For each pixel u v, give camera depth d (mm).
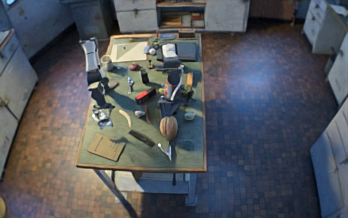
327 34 2835
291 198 1945
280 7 3261
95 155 1380
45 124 2572
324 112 2499
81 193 2076
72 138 2451
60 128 2533
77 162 1352
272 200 1957
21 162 2266
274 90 2732
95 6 2999
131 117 1538
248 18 3619
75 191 2086
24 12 2686
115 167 1331
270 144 2311
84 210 1972
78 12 3062
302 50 3168
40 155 2324
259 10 3349
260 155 2246
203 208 1969
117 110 1576
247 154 2263
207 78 2885
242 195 2016
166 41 1986
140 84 1705
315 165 2001
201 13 3555
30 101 2800
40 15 2948
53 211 1949
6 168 2212
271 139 2344
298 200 1923
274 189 2020
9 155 2316
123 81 1731
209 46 3244
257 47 3211
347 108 1519
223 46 3236
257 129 2427
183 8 3566
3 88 2216
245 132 2414
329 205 1628
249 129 2433
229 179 2121
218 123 2498
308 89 2721
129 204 2014
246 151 2284
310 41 3141
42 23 3120
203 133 1446
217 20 3174
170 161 1344
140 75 1759
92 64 1286
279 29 3478
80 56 3262
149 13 3126
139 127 1490
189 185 1636
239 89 2762
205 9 3193
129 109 1577
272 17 3420
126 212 1968
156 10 3109
